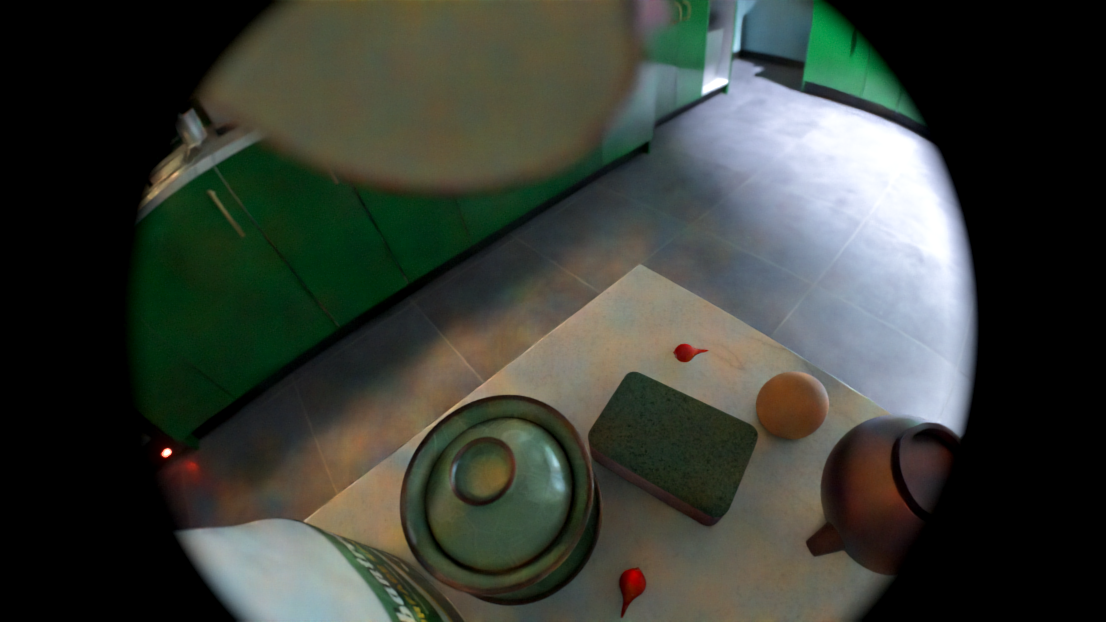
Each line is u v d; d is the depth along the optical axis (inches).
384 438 49.17
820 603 7.22
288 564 4.77
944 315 46.99
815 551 6.97
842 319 49.94
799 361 11.29
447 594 8.68
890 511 5.71
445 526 7.22
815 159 77.36
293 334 53.63
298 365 59.59
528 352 13.17
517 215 70.27
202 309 43.05
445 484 7.61
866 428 7.06
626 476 9.57
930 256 54.57
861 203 65.61
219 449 51.54
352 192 48.94
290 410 54.49
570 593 8.37
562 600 8.29
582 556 8.24
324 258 51.10
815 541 7.02
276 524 5.69
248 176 39.54
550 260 67.57
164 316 39.87
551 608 8.21
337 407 53.60
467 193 60.87
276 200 43.07
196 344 44.44
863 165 73.90
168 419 45.63
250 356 50.63
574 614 8.07
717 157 82.56
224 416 54.62
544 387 12.15
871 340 46.98
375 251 55.76
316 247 49.54
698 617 7.62
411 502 7.73
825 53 89.33
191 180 35.39
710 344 12.23
